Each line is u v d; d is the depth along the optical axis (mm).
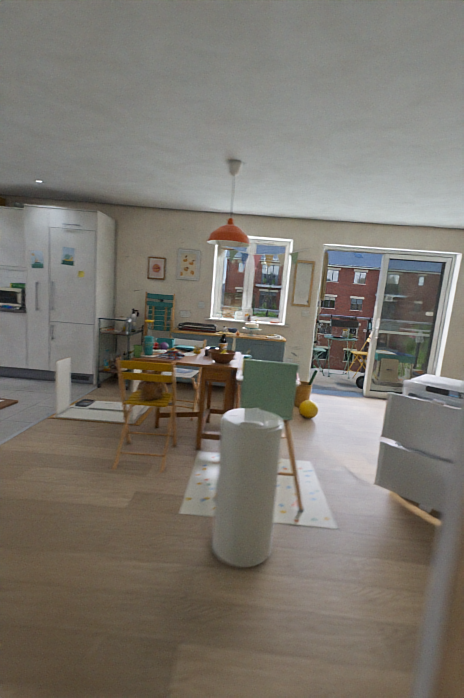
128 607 1496
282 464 2868
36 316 4561
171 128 2461
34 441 2935
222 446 1765
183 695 1197
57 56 1807
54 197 4796
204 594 1586
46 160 3353
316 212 4394
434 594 492
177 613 1485
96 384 4717
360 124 2205
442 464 2122
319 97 1953
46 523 1965
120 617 1449
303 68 1726
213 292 5133
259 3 1379
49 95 2185
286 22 1458
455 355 4947
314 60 1665
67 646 1325
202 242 4885
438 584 485
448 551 468
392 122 2156
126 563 1726
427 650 500
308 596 1623
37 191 4559
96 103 2222
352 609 1578
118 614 1462
